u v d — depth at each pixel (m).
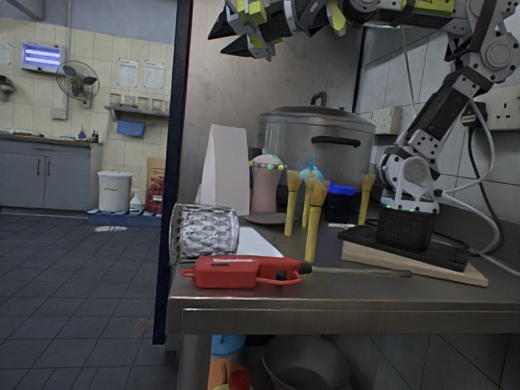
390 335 0.984
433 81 0.891
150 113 3.567
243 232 0.614
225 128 0.742
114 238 2.979
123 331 1.616
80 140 3.390
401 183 0.542
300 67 1.291
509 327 0.430
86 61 3.618
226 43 1.229
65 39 3.553
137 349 1.494
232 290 0.372
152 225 3.435
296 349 1.242
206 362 0.382
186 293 0.353
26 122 3.588
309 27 0.555
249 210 0.830
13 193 3.306
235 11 0.525
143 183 3.899
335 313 0.380
